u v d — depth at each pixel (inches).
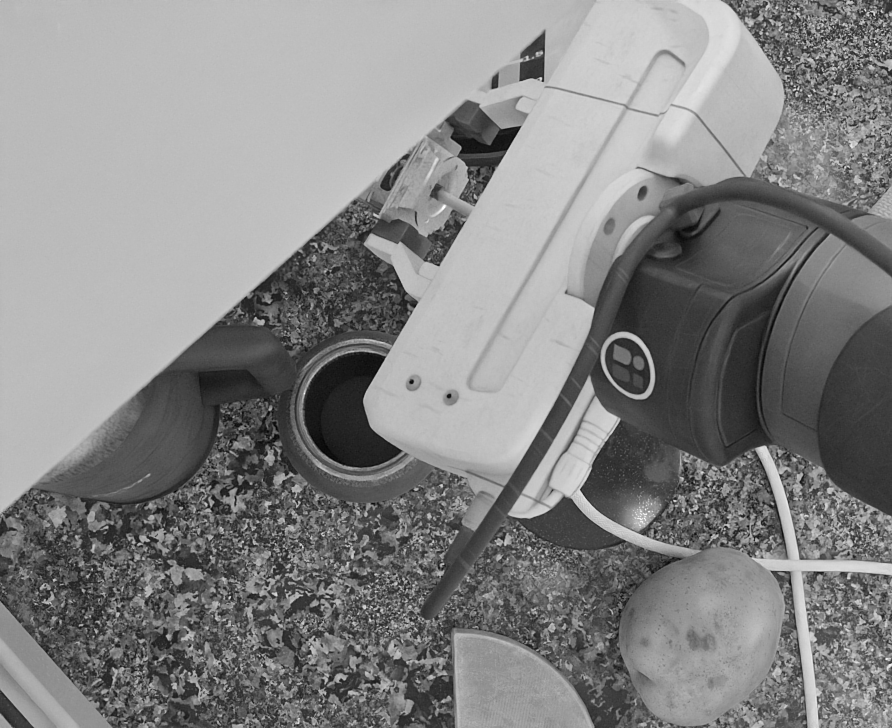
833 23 37.97
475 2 13.86
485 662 35.37
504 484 25.90
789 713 36.49
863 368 22.15
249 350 28.75
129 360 15.08
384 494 34.52
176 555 36.67
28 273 10.96
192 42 9.76
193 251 13.64
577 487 25.48
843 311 22.60
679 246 23.87
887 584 36.78
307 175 14.41
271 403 37.01
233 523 36.75
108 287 12.64
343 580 36.66
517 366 25.90
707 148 26.17
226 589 36.61
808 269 23.13
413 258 28.35
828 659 36.61
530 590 36.68
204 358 28.50
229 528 36.73
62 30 8.28
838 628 36.68
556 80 27.54
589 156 26.70
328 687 36.43
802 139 37.71
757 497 36.93
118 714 36.33
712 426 23.16
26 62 8.27
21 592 36.55
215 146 11.75
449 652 36.54
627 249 23.46
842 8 38.01
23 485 16.01
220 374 33.79
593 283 25.87
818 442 22.95
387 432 26.64
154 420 29.29
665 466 36.56
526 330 26.18
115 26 8.73
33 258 10.79
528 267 26.47
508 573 36.71
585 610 36.66
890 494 22.57
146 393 27.70
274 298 37.23
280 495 36.82
